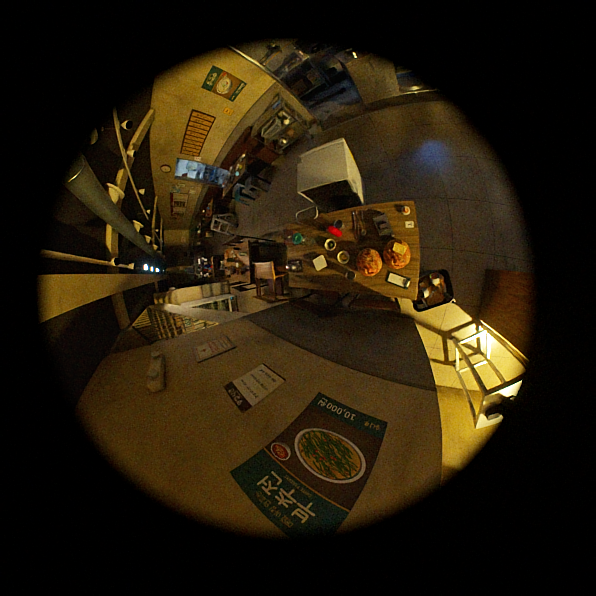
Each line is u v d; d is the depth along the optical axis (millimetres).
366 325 1109
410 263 587
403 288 643
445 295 529
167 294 2864
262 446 240
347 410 364
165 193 2380
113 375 254
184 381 480
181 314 1632
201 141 1207
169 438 159
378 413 304
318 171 749
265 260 2708
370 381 490
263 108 811
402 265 601
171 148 1028
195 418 295
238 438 259
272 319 1427
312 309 1118
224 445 218
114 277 539
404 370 475
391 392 380
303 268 1215
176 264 6050
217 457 165
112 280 505
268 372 646
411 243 556
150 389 316
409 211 501
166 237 5272
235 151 1740
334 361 697
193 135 981
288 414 385
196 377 535
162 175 1627
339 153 587
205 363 669
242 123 1071
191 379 510
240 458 182
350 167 651
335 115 859
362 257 764
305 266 1194
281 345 929
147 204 1706
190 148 1266
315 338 997
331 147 603
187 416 290
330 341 931
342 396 445
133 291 1275
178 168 3461
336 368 642
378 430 231
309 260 1151
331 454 195
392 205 576
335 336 995
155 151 862
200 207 4041
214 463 140
